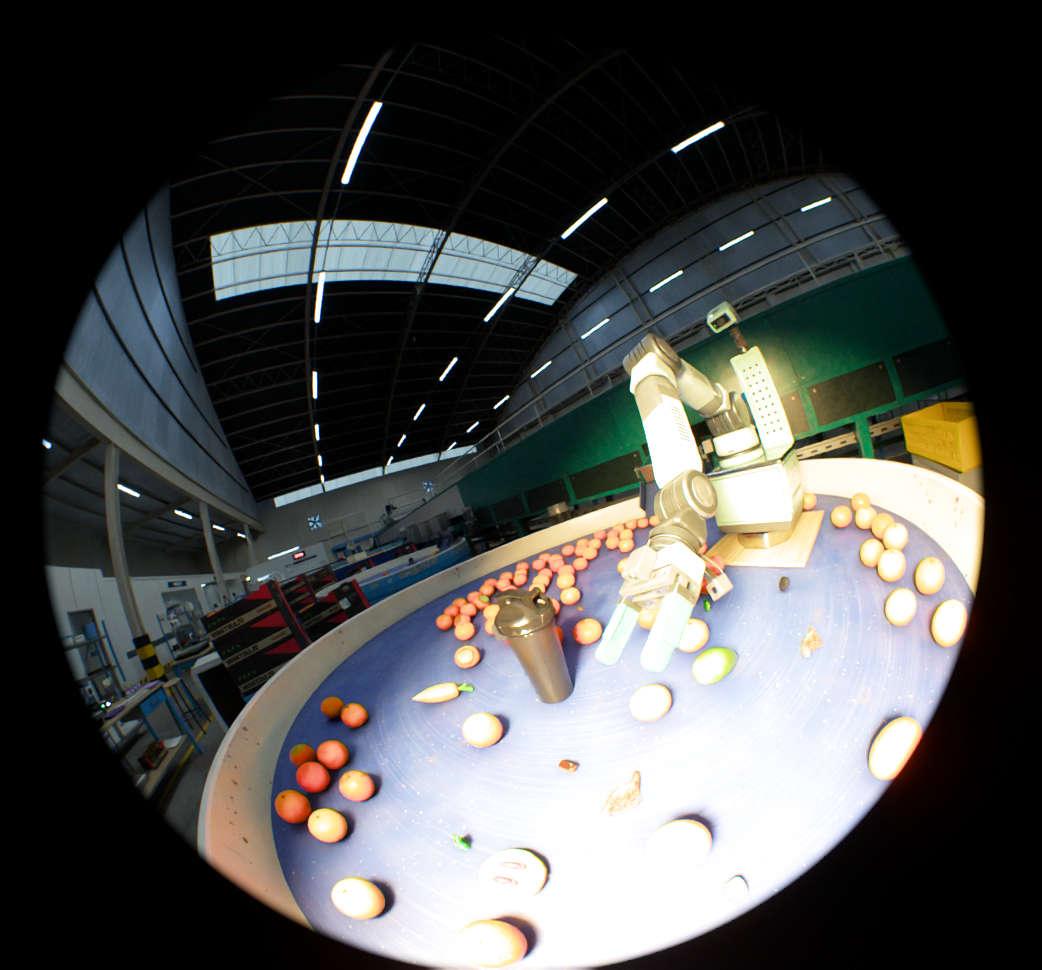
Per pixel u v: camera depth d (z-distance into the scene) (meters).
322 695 0.619
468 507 3.486
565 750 0.305
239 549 12.991
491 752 0.339
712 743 0.203
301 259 5.602
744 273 1.716
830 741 0.082
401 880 0.093
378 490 19.979
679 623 0.217
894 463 0.239
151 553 5.704
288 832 0.117
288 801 0.161
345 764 0.322
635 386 0.444
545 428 2.298
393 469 21.017
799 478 0.512
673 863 0.064
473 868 0.122
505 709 0.451
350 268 7.267
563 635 0.677
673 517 0.304
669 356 0.440
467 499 3.639
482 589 1.225
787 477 0.468
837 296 0.440
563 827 0.170
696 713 0.267
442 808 0.227
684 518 0.294
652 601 0.292
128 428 1.817
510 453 2.732
